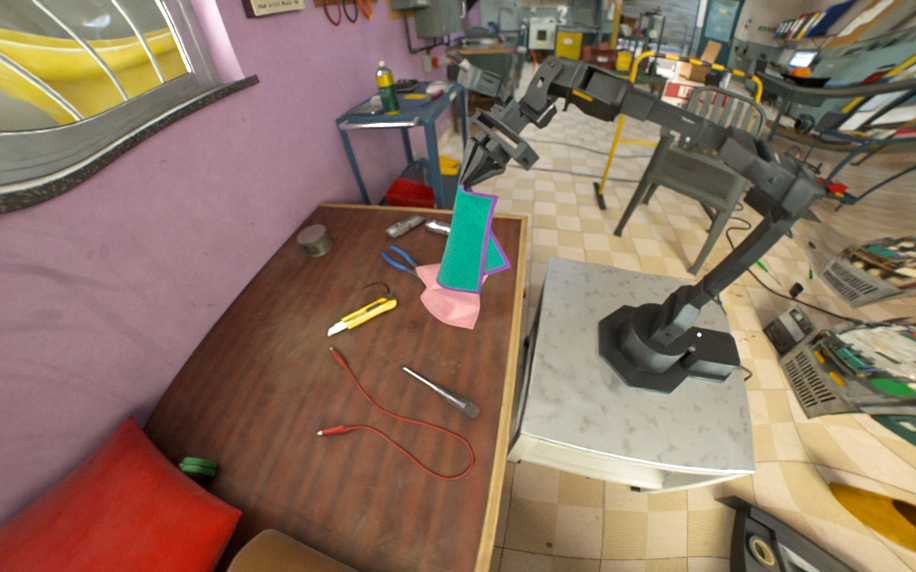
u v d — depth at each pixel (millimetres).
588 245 1530
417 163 1632
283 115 848
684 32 4779
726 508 616
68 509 279
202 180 626
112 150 388
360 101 1259
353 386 557
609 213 1724
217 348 638
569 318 620
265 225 850
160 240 541
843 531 537
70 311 355
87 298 385
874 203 1652
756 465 677
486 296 697
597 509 718
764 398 834
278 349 629
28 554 256
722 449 387
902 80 1766
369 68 1281
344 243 892
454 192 1441
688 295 413
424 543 365
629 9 4852
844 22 3137
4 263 289
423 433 486
